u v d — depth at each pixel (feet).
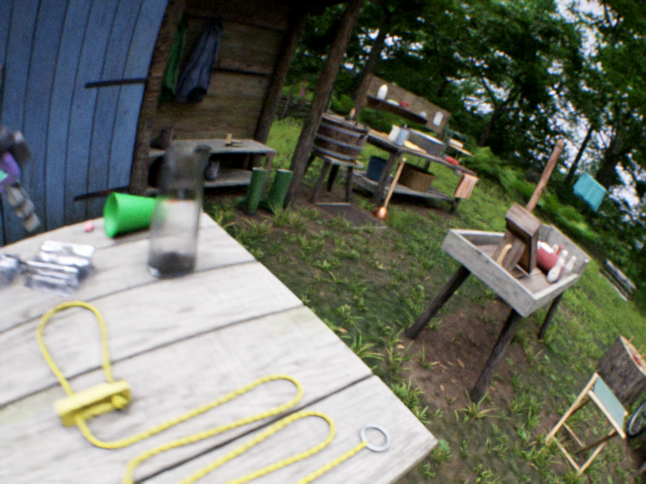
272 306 1.784
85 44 2.724
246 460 1.207
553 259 5.362
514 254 4.051
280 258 6.799
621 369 7.369
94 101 3.768
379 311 6.578
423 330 6.597
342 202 10.337
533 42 17.648
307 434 1.342
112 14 2.506
